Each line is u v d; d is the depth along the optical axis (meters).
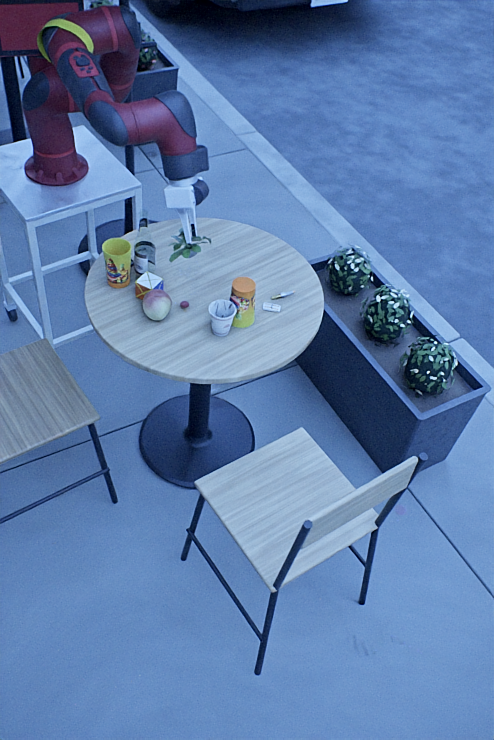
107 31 1.753
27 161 2.424
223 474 2.030
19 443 2.039
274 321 2.061
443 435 2.500
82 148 2.524
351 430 2.742
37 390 2.173
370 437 2.625
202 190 1.646
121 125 1.510
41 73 2.102
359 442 2.717
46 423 2.094
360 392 2.576
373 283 2.777
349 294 2.727
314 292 2.162
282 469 2.059
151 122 1.532
